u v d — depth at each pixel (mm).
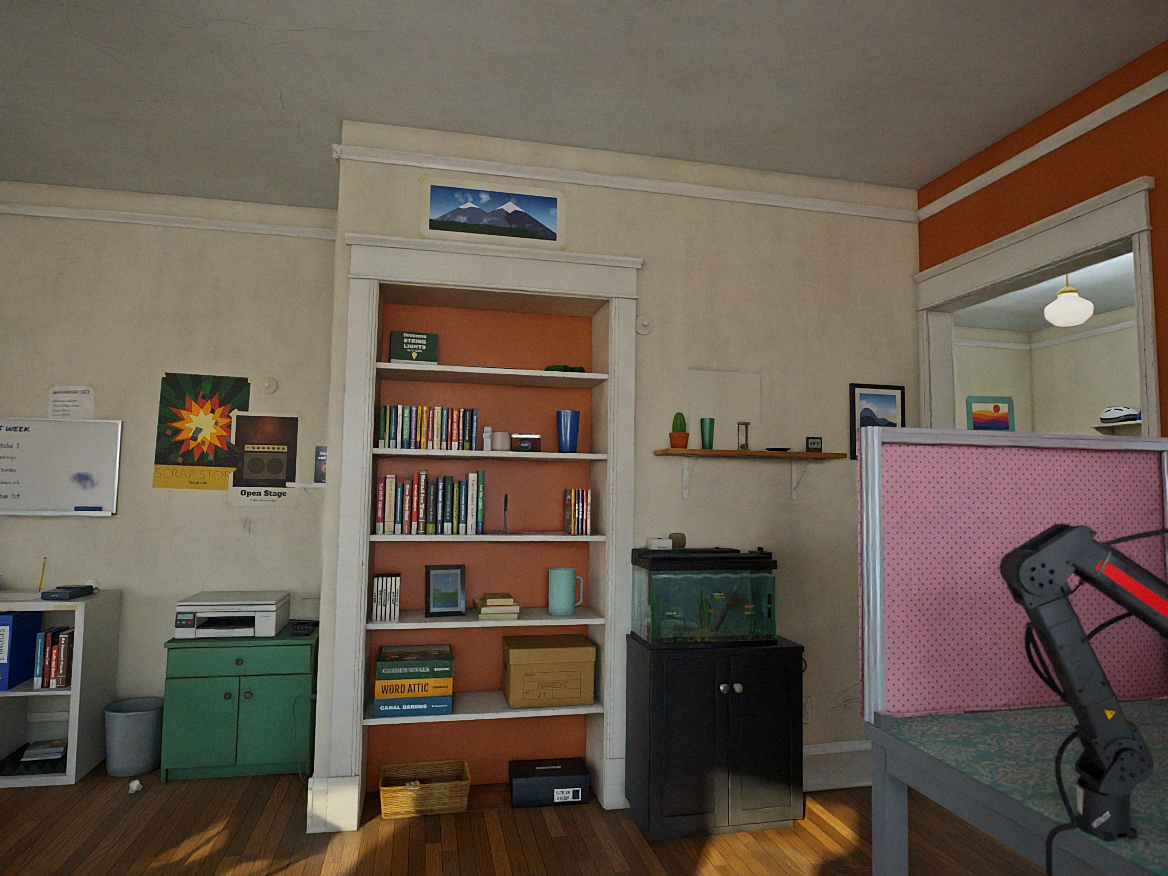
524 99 2750
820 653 3208
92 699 3208
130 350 3601
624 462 3052
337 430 2823
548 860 2513
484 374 3012
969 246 3151
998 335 6409
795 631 3189
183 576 3578
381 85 2664
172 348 3645
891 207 3466
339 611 2756
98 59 2505
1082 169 2601
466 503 3059
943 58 2438
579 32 2338
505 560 3257
